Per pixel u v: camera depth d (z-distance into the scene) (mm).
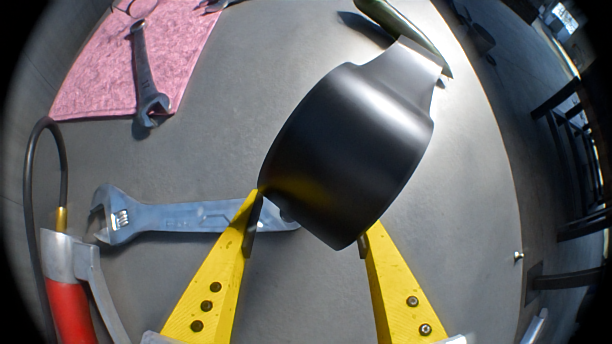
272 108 202
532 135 1428
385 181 60
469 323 159
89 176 162
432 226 185
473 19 1920
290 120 64
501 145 227
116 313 125
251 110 200
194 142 186
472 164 210
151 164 175
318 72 221
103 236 139
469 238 185
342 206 65
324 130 62
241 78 210
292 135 64
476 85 253
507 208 201
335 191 64
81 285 113
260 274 161
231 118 196
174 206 158
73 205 150
